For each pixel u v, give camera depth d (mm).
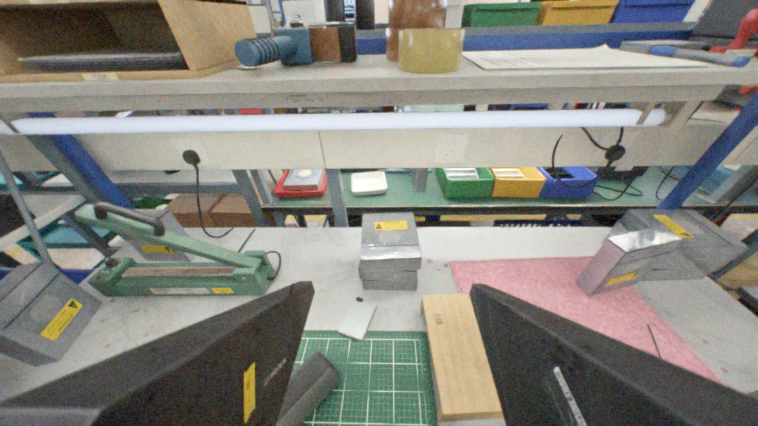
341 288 670
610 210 932
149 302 649
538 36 503
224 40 400
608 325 571
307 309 124
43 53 390
